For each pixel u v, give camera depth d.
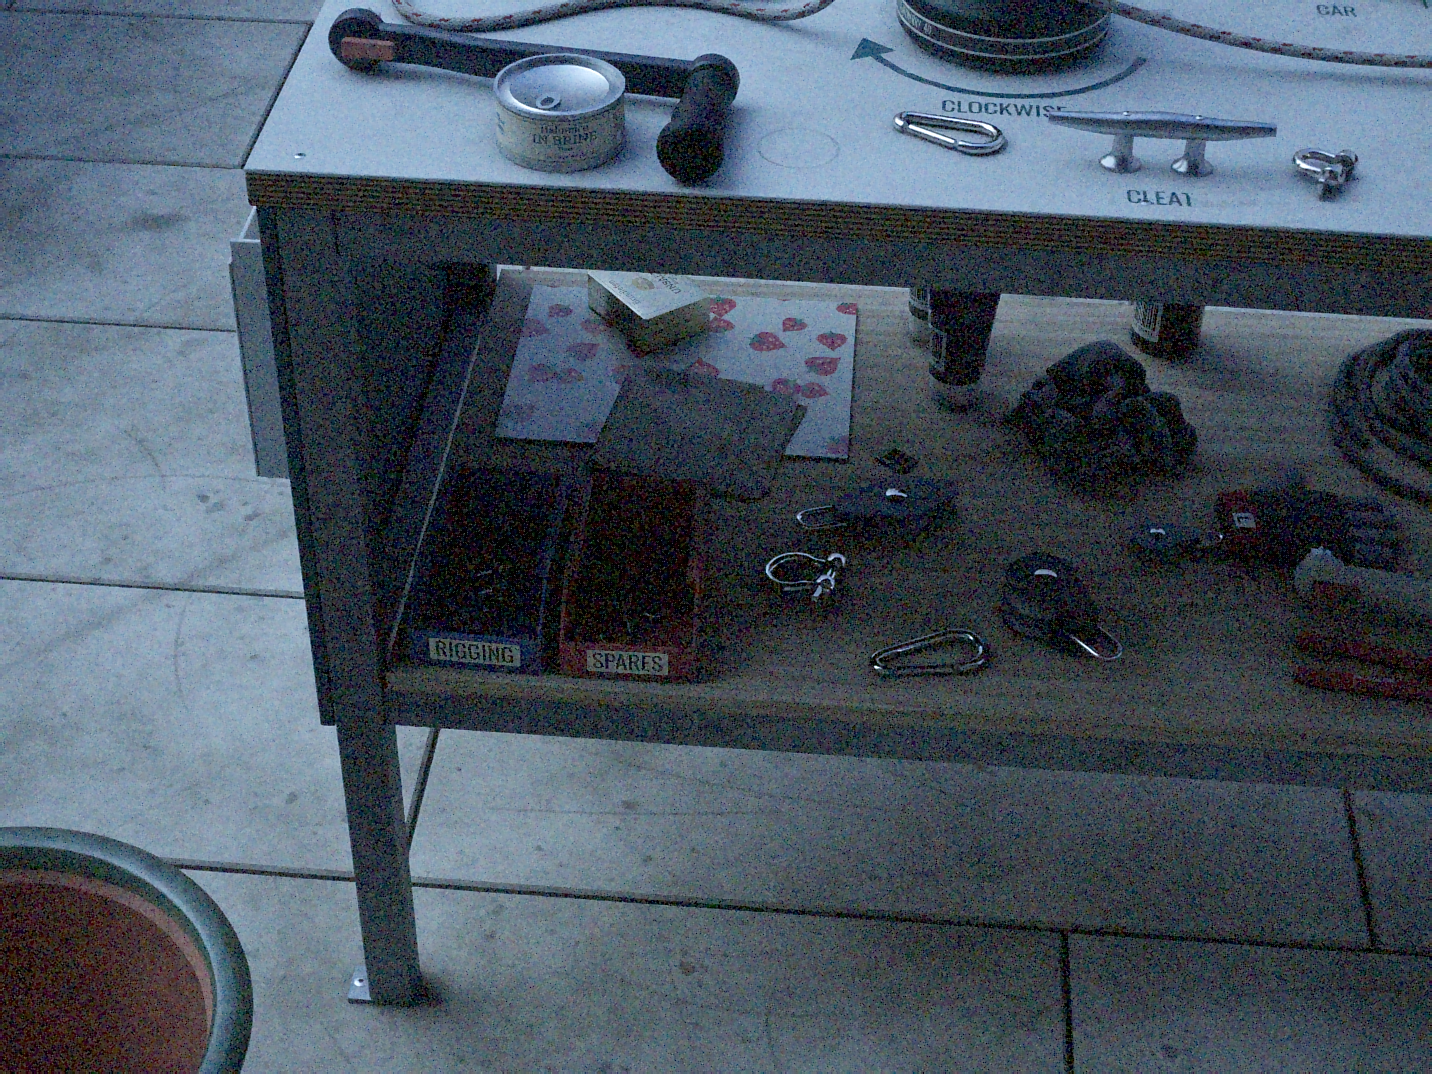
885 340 2.173
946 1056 2.016
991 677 1.807
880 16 1.704
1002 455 2.035
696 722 1.807
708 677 1.802
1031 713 1.776
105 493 2.621
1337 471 2.026
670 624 1.844
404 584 1.911
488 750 2.306
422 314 2.099
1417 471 2.028
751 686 1.794
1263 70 1.649
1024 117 1.586
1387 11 1.730
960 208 1.491
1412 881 2.187
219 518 2.589
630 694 1.791
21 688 2.363
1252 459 2.037
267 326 1.735
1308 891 2.175
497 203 1.516
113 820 2.220
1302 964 2.104
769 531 1.945
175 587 2.499
